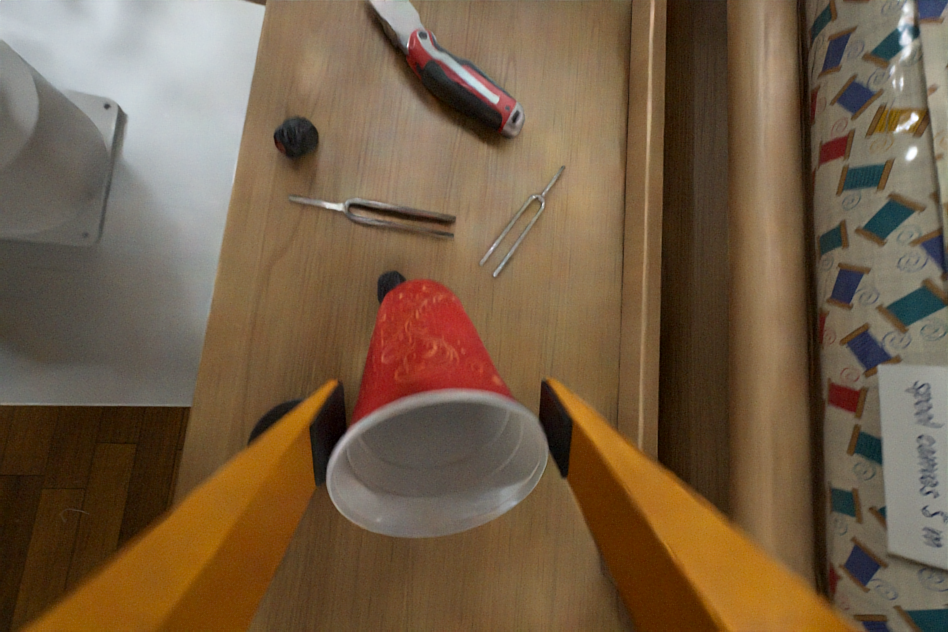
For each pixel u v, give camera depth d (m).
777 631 0.053
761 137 0.254
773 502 0.221
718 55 0.399
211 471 0.237
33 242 0.296
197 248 0.327
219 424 0.241
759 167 0.252
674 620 0.065
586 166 0.338
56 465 0.837
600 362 0.320
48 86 0.261
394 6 0.290
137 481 0.873
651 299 0.305
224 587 0.068
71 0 0.321
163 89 0.333
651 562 0.072
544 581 0.287
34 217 0.279
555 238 0.322
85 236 0.305
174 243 0.322
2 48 0.243
